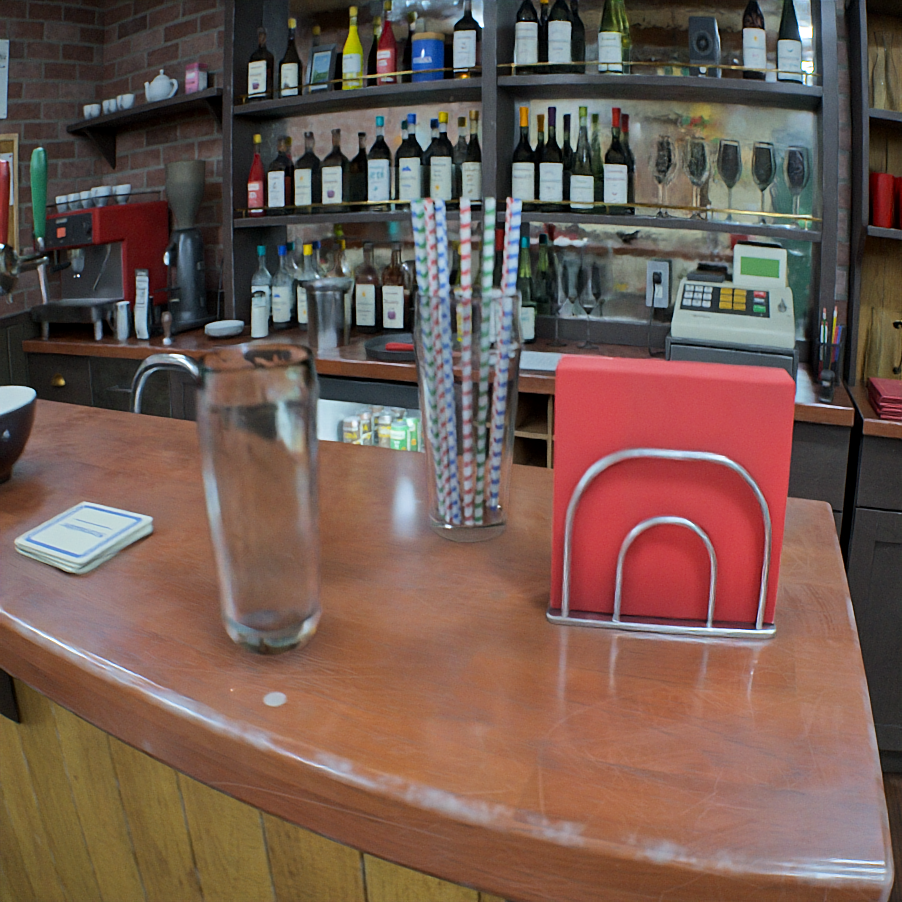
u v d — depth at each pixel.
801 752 0.342
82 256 2.767
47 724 0.679
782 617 0.468
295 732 0.365
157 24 2.917
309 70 2.583
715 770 0.337
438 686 0.408
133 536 0.563
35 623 0.434
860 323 2.197
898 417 1.790
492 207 0.526
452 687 0.408
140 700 0.390
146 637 0.436
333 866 0.553
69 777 0.684
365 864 0.540
